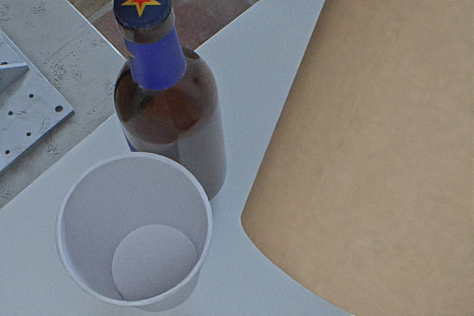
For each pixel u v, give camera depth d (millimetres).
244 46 614
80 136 901
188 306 576
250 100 605
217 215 588
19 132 894
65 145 900
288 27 616
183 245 576
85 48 923
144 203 545
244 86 607
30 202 595
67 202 479
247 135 599
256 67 610
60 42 925
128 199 534
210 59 613
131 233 578
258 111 603
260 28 616
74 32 927
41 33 929
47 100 900
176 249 575
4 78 887
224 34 616
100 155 600
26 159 898
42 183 598
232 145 598
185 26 1443
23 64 896
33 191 597
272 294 576
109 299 467
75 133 902
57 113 897
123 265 575
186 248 575
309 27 615
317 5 619
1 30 932
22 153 891
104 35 1445
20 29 931
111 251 571
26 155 899
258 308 574
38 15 934
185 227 563
